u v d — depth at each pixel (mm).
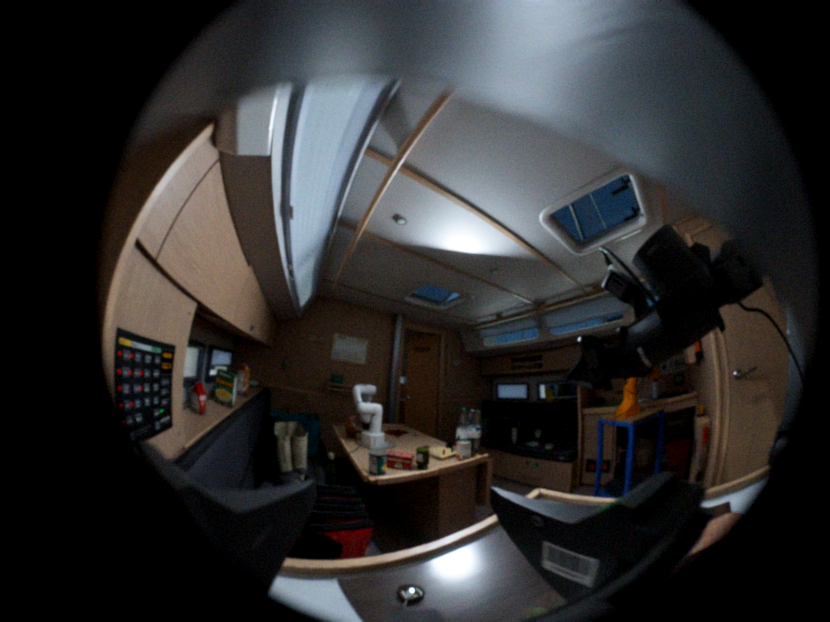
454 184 859
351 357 2126
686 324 124
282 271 843
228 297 480
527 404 2504
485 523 243
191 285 241
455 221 1079
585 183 791
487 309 2349
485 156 727
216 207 277
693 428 856
